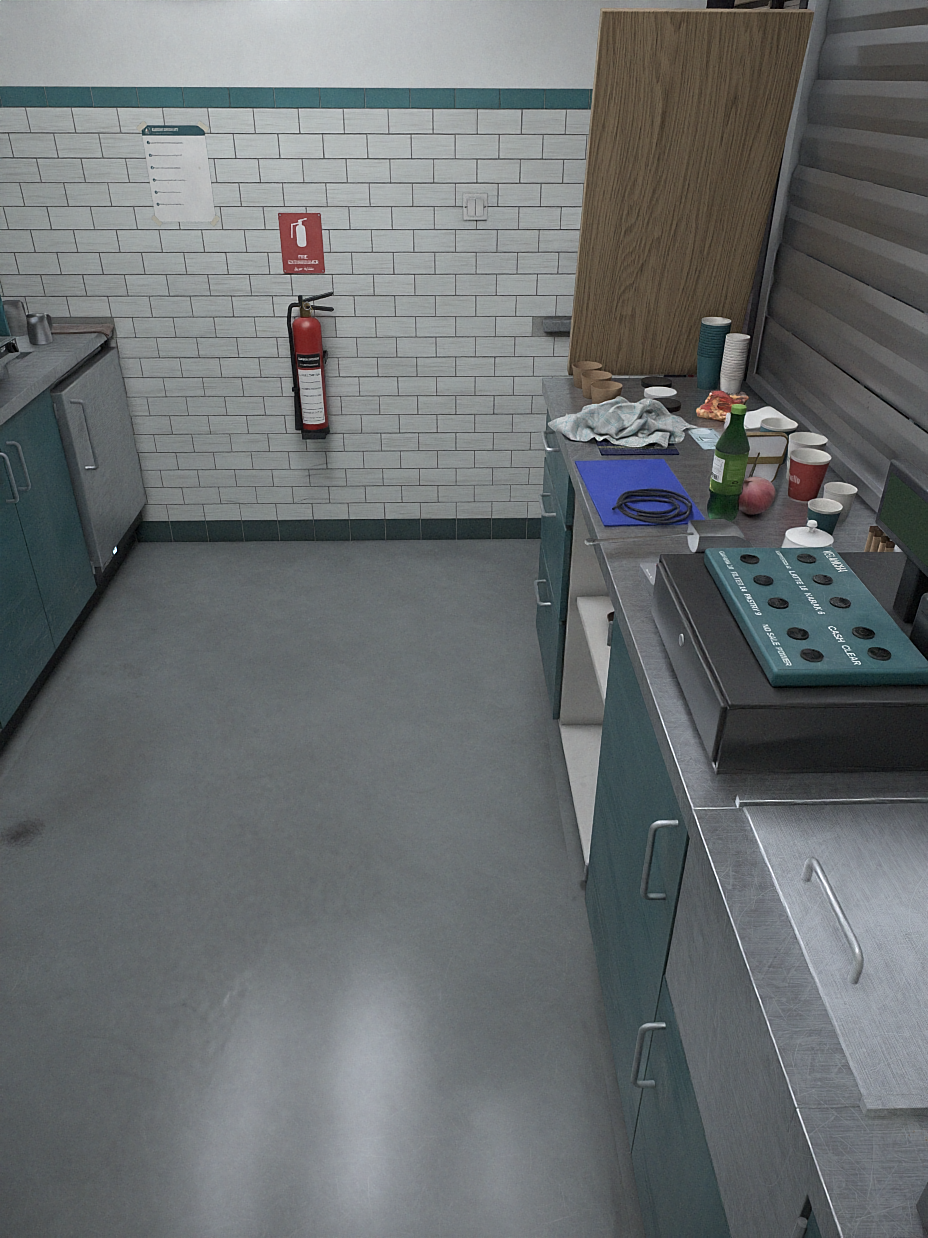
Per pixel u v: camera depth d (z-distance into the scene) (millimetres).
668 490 1899
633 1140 1538
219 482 3721
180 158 3106
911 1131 758
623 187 2287
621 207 2320
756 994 872
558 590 2441
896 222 1794
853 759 1137
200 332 3409
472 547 3823
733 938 938
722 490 1735
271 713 2827
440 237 3261
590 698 2547
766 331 2464
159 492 3737
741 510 1809
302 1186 1627
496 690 2937
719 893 985
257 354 3457
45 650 2835
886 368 1822
